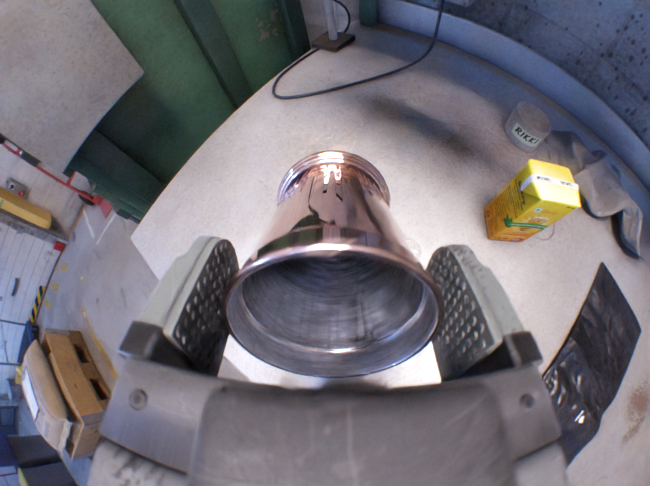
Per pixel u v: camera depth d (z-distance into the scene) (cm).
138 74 22.7
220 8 29.0
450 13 29.8
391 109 31.5
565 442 13.6
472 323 6.3
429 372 21.1
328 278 15.9
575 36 16.2
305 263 16.3
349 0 40.3
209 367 7.2
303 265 16.0
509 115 28.7
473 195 25.9
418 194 27.0
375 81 33.9
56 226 144.5
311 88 35.2
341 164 14.1
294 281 14.6
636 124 16.2
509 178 25.7
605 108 19.8
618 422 11.0
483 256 23.6
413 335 9.8
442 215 25.8
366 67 35.4
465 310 6.8
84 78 16.5
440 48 35.6
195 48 31.7
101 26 13.8
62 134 17.9
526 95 29.7
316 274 16.0
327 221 7.8
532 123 26.1
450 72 32.9
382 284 13.5
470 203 25.6
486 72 32.3
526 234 20.7
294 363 11.1
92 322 125.8
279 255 6.4
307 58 38.5
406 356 9.7
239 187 31.0
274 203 29.3
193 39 30.1
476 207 25.4
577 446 12.5
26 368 66.0
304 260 16.4
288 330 12.1
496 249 23.6
